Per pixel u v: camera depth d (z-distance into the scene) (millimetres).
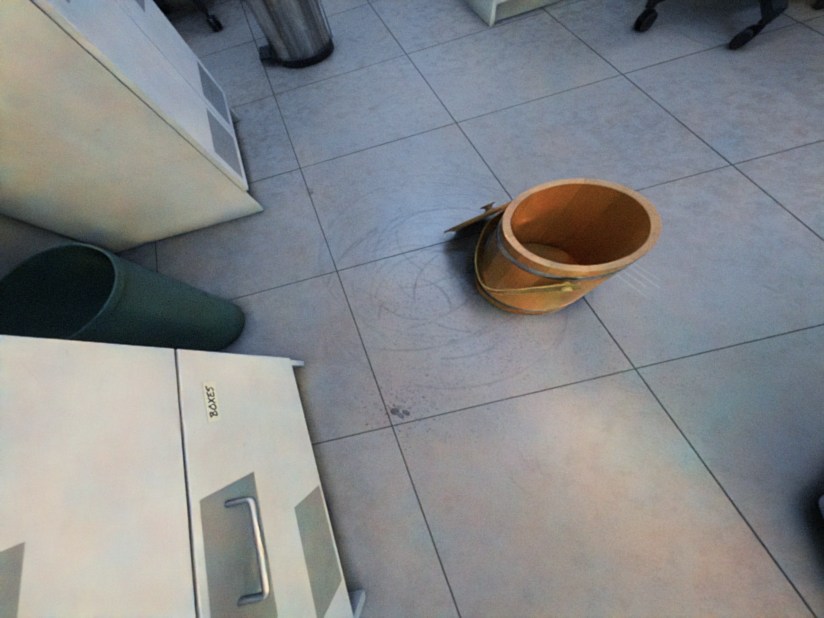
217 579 269
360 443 597
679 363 565
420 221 769
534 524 509
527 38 964
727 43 833
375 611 499
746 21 851
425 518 537
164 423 285
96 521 207
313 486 473
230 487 324
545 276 432
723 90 776
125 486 233
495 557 501
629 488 508
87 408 231
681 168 713
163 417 286
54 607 174
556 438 550
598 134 785
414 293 698
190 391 329
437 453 570
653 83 819
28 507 181
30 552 174
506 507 524
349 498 565
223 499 310
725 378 545
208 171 685
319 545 424
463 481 547
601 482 517
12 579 164
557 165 769
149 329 495
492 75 926
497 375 605
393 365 644
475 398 596
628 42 890
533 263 415
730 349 560
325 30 1032
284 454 438
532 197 463
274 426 444
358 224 794
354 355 665
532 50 940
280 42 1009
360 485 570
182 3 1422
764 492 480
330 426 618
